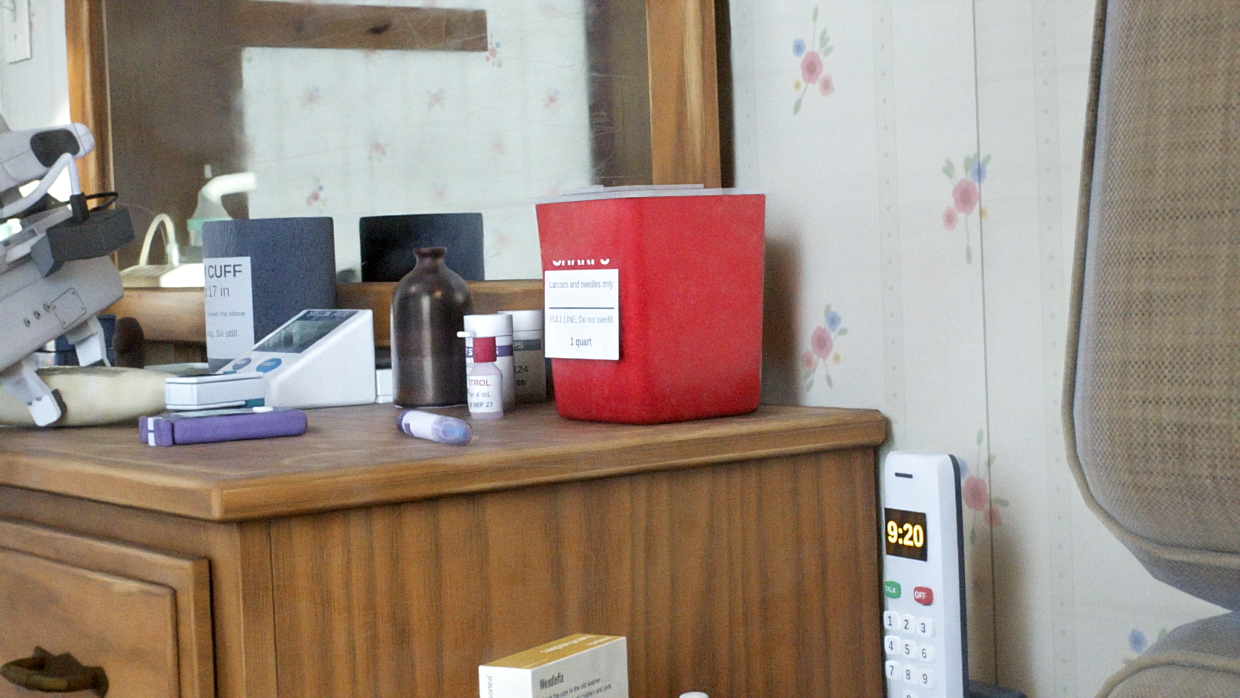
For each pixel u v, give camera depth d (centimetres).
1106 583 122.4
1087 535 123.4
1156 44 76.6
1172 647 78.3
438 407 150.4
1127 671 78.8
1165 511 75.7
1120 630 121.8
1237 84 73.4
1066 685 125.3
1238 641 76.5
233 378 141.1
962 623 114.7
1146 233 76.0
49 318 144.5
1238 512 73.1
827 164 139.3
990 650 130.0
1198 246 74.1
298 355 155.6
